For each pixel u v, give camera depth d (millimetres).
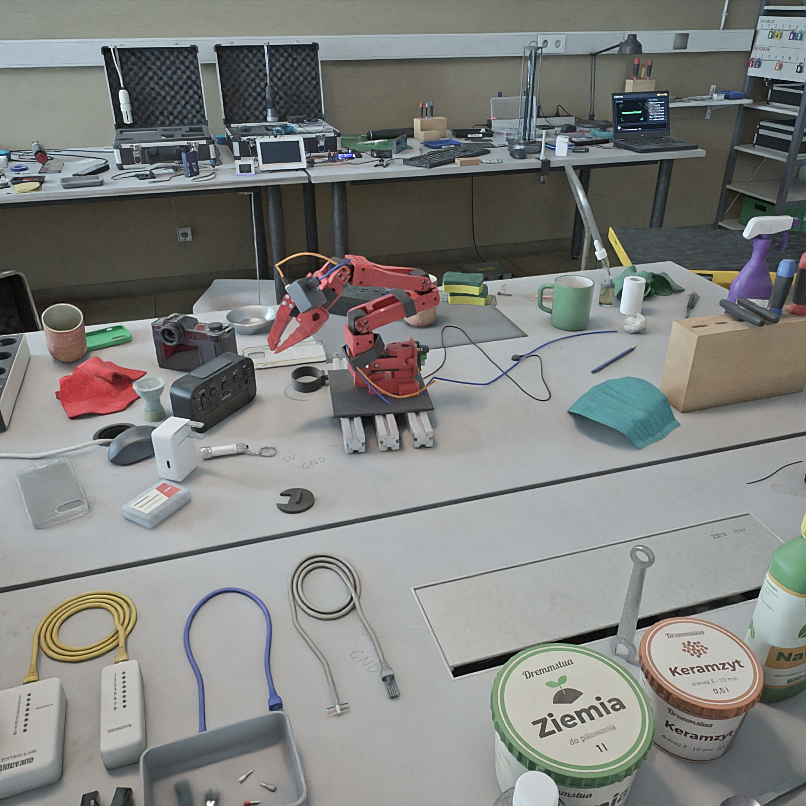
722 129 4338
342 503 992
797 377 1250
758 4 4034
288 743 658
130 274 3699
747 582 858
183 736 680
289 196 3755
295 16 3375
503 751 593
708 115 4250
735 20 4038
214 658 760
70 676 740
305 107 3364
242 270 3855
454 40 3586
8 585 854
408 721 694
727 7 3988
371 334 1124
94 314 3521
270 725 666
